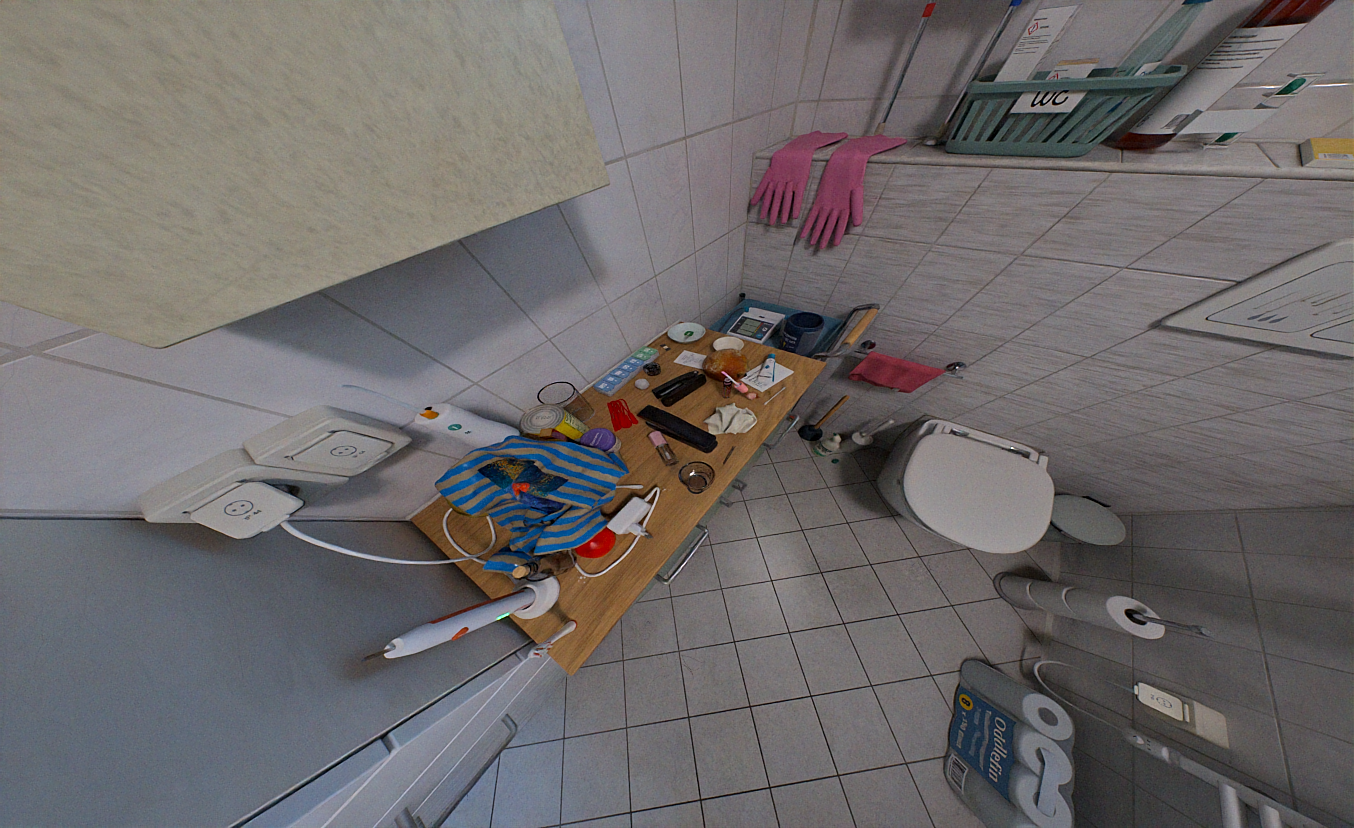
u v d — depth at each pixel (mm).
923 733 777
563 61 184
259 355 239
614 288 493
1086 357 589
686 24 337
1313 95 348
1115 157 392
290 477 273
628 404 549
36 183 100
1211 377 519
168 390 216
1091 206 416
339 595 270
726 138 486
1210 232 387
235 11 107
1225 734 544
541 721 847
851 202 538
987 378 739
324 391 284
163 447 230
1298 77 322
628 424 504
